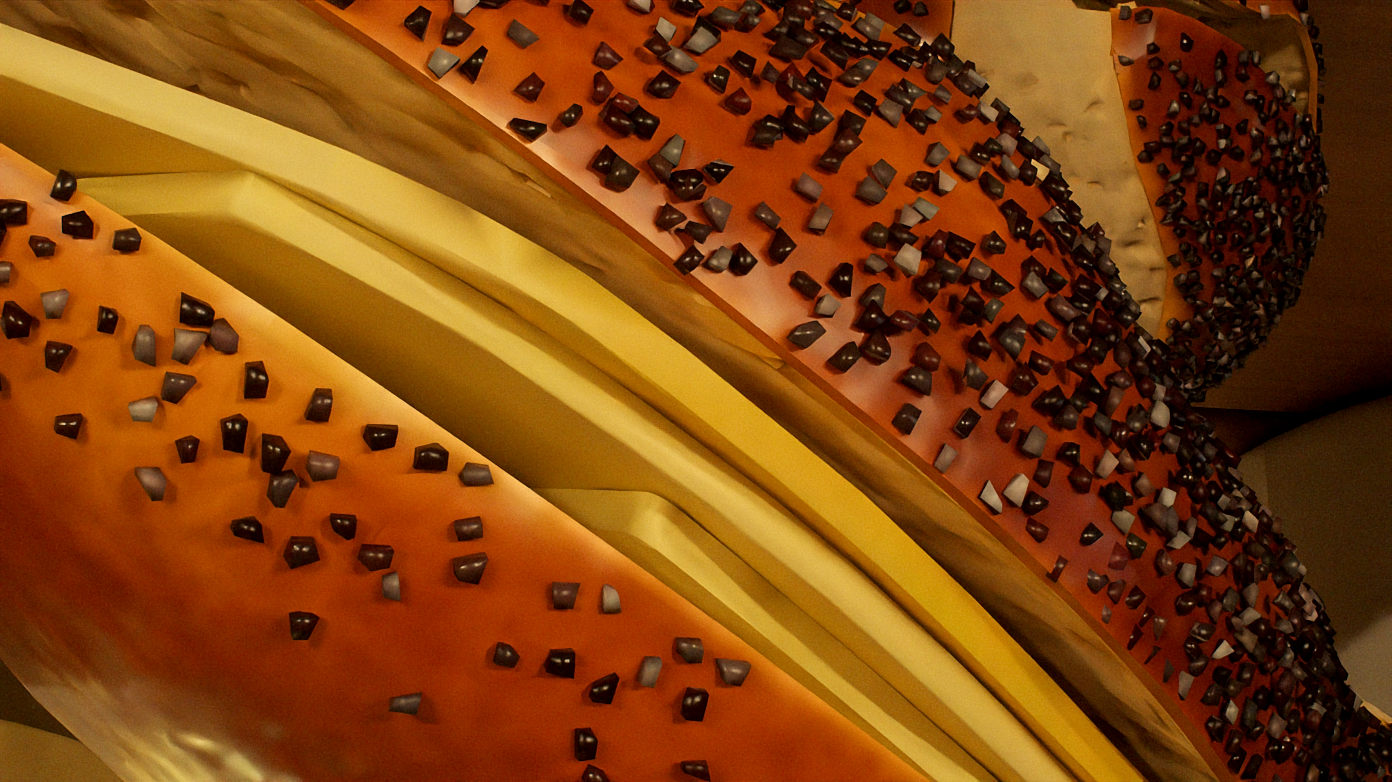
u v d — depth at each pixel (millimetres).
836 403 97
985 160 102
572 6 93
